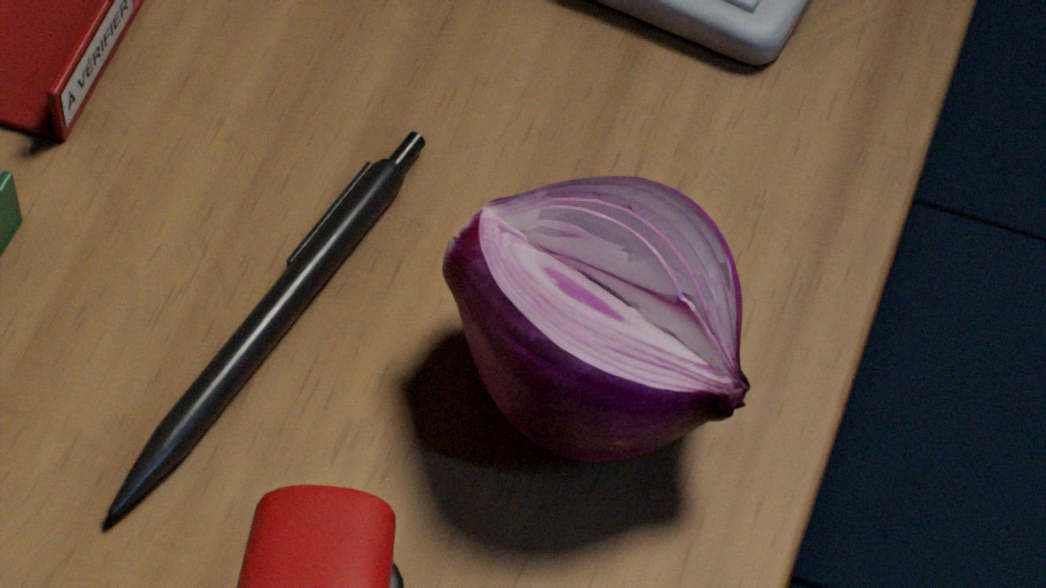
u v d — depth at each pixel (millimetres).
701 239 606
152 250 665
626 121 697
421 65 706
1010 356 1571
